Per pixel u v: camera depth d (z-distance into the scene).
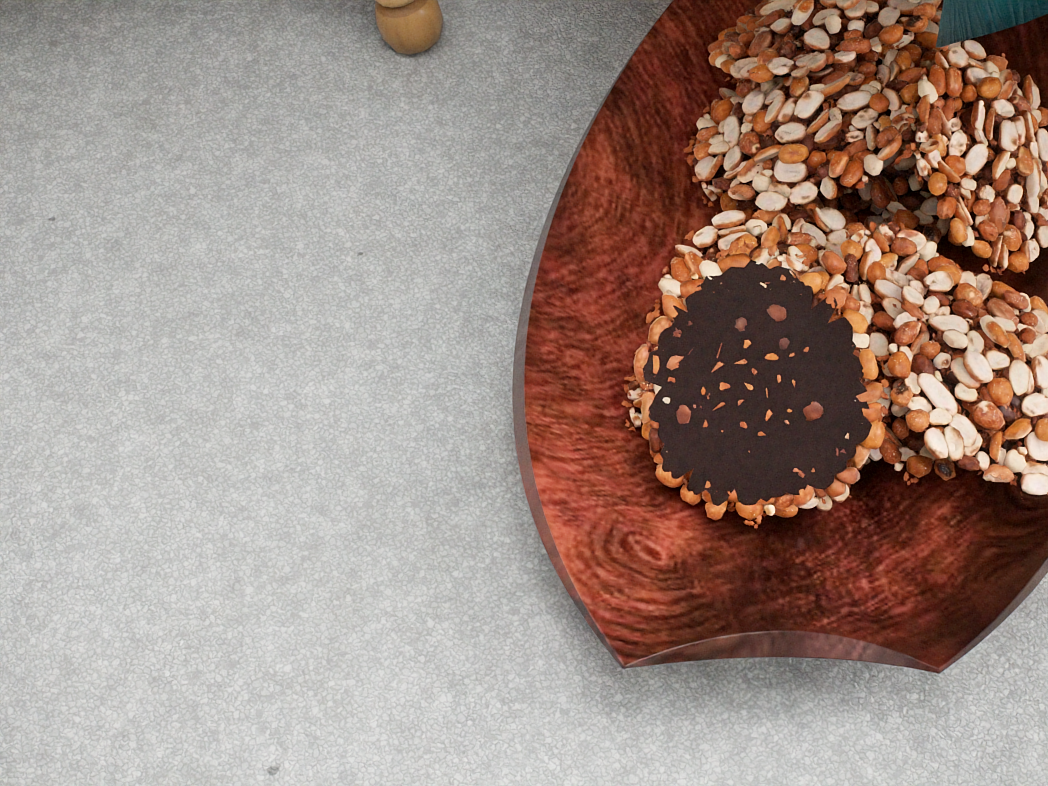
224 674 0.844
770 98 0.904
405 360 0.934
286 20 1.060
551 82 1.031
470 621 0.856
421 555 0.875
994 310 0.839
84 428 0.916
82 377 0.932
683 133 0.965
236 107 1.026
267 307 0.953
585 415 0.859
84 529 0.886
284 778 0.817
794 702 0.831
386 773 0.817
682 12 0.981
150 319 0.951
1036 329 0.852
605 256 0.920
